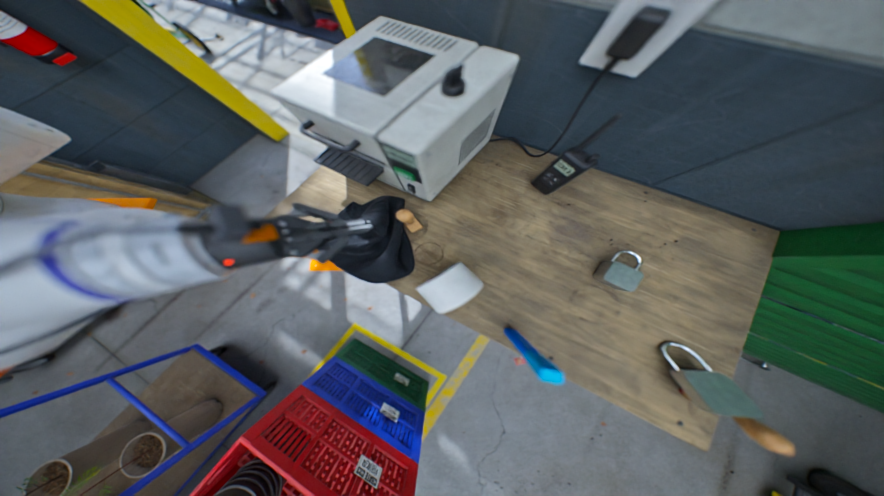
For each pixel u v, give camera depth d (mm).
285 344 1117
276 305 1185
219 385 901
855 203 256
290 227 216
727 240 338
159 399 894
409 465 595
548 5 212
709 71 205
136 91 1048
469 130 274
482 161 407
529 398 996
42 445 1015
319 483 468
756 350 921
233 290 1223
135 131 1127
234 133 1490
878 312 366
